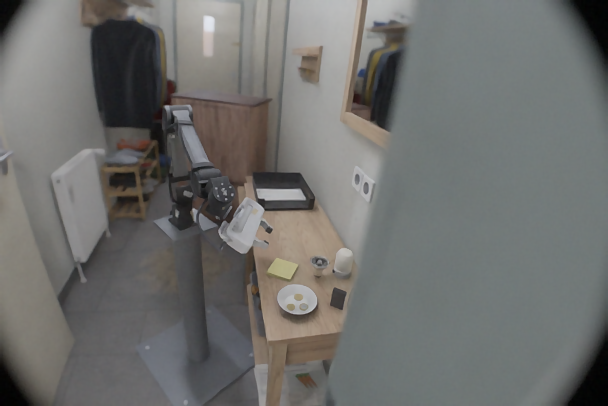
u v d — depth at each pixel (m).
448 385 0.132
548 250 0.089
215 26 4.329
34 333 1.041
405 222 0.171
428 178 0.151
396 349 0.179
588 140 0.075
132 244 2.190
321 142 1.346
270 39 2.652
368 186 0.926
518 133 0.100
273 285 0.836
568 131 0.082
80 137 1.890
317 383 1.177
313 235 1.094
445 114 0.137
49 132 1.502
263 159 2.600
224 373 1.358
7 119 1.127
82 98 1.892
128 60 2.032
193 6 4.134
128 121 2.219
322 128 1.330
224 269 2.056
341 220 1.122
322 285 0.856
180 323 1.590
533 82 0.092
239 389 1.307
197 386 1.281
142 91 2.113
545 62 0.087
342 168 1.107
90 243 1.845
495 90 0.109
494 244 0.111
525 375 0.093
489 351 0.111
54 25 1.437
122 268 1.940
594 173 0.074
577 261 0.079
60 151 1.631
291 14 1.920
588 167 0.076
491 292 0.112
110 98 2.101
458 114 0.129
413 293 0.163
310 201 1.253
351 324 0.246
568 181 0.082
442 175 0.141
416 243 0.161
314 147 1.452
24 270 1.023
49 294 1.193
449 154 0.136
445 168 0.139
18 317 0.948
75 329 1.454
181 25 4.215
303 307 0.760
